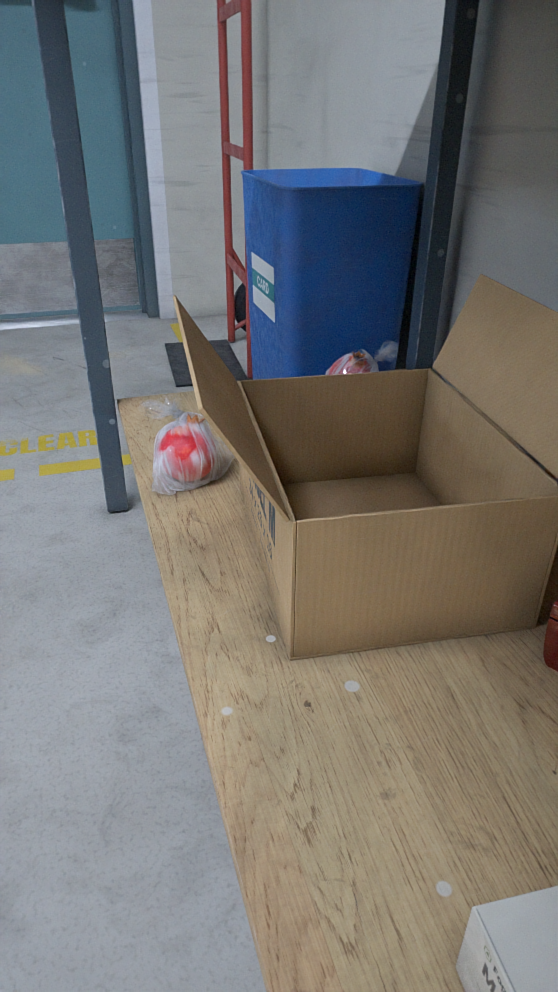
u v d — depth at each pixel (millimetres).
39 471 1443
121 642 995
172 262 2343
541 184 1014
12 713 879
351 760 558
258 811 518
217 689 624
